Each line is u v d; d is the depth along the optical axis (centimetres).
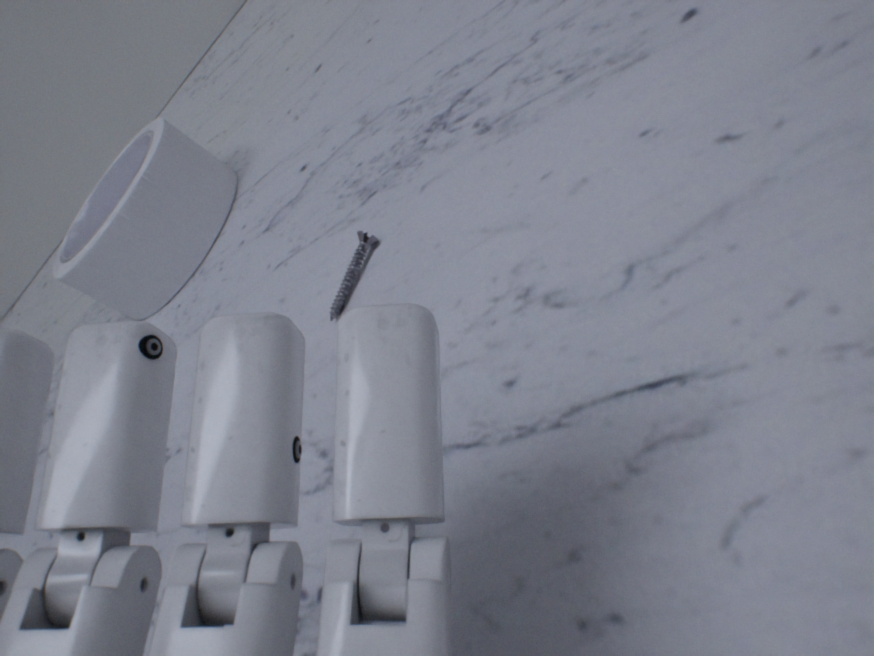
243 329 9.4
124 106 62.6
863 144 12.2
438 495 8.6
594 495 12.5
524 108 20.6
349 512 8.4
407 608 7.7
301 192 29.7
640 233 14.9
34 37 57.6
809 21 14.5
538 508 13.2
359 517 8.3
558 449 13.6
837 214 11.9
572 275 15.7
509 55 22.9
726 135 14.6
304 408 20.9
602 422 13.2
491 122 21.6
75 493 8.8
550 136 19.0
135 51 60.8
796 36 14.6
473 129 22.1
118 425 9.1
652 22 18.3
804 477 10.2
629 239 15.0
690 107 15.7
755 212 13.1
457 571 13.8
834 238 11.7
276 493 8.7
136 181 32.1
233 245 32.4
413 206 22.3
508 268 17.4
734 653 9.7
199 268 34.1
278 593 8.2
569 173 17.6
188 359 29.2
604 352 14.0
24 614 8.2
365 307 9.4
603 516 12.2
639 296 14.1
